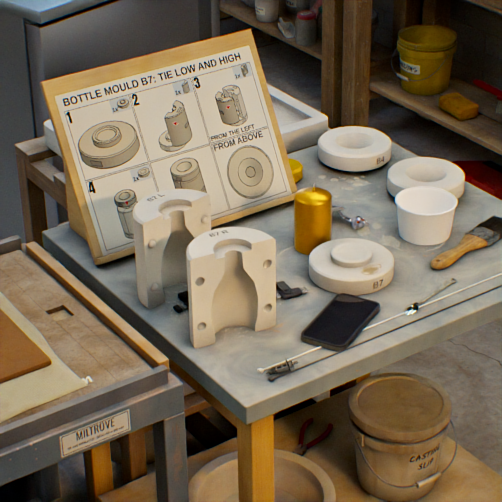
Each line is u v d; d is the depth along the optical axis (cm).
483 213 259.7
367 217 259.1
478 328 379.7
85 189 243.5
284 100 302.4
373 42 502.1
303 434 298.4
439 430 270.5
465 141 486.6
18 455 200.1
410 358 367.4
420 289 235.8
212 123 256.8
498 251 246.9
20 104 325.2
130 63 249.2
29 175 296.2
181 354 220.5
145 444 325.2
